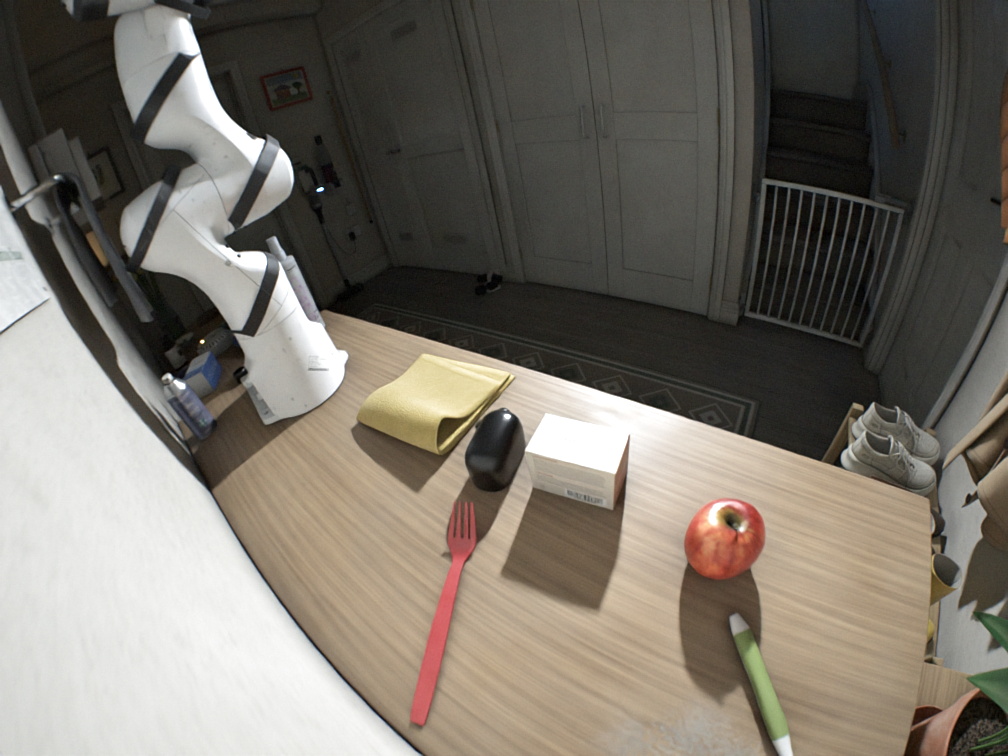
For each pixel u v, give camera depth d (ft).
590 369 5.801
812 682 0.613
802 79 6.232
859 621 0.673
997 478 0.873
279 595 1.071
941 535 1.673
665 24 3.637
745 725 0.597
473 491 1.300
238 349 3.065
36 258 0.701
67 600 0.216
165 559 0.556
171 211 1.042
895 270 3.838
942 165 2.352
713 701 0.667
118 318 2.258
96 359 0.980
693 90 4.105
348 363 2.079
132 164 4.677
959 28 1.165
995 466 0.953
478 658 0.873
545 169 6.368
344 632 0.962
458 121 6.589
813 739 0.505
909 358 3.424
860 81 5.182
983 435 1.067
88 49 2.680
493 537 1.153
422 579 1.076
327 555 1.178
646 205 5.747
